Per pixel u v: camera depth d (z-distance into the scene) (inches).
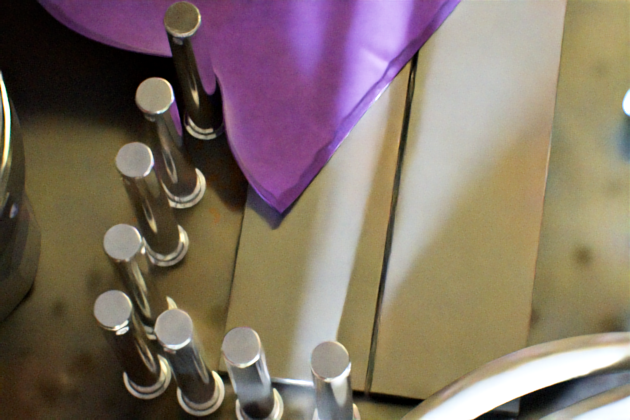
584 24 26.35
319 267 25.16
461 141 25.63
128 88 26.29
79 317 25.31
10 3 26.75
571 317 25.07
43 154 26.03
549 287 25.21
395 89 25.89
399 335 24.83
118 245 21.87
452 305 24.93
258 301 25.04
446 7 26.16
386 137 25.68
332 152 25.59
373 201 25.41
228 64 26.02
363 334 24.86
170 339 21.51
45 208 25.79
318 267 25.16
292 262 25.19
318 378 21.40
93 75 26.37
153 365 23.84
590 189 25.61
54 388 25.02
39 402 24.97
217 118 25.56
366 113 25.80
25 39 26.57
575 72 26.13
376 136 25.69
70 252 25.59
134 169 22.15
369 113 25.80
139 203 23.02
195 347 21.97
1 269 23.96
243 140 25.49
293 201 25.45
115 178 25.89
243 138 25.52
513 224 25.25
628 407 23.90
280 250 25.25
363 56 26.01
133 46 24.95
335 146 25.62
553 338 24.99
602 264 25.28
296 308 25.00
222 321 25.22
